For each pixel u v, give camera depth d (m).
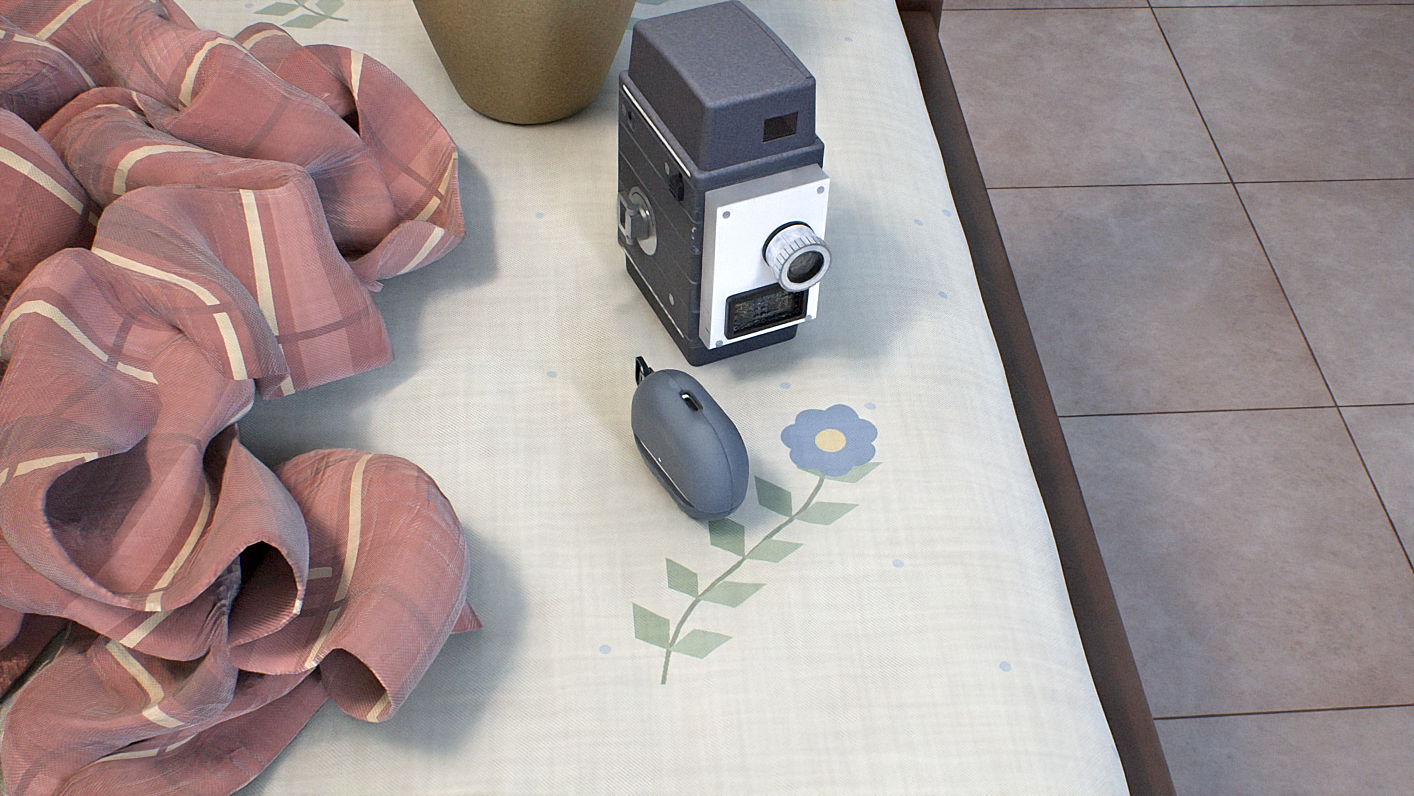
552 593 0.727
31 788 0.627
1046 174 1.801
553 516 0.754
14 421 0.642
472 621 0.708
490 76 0.907
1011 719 0.701
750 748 0.682
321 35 0.991
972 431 0.808
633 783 0.669
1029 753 0.691
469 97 0.935
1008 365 0.971
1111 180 1.799
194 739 0.663
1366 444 1.557
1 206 0.739
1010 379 0.963
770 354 0.830
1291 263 1.723
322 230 0.755
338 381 0.805
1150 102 1.896
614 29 0.908
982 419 0.818
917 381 0.823
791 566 0.741
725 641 0.714
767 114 0.741
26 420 0.639
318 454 0.726
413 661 0.644
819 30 1.018
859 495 0.770
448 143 0.875
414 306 0.838
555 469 0.772
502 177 0.912
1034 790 0.680
